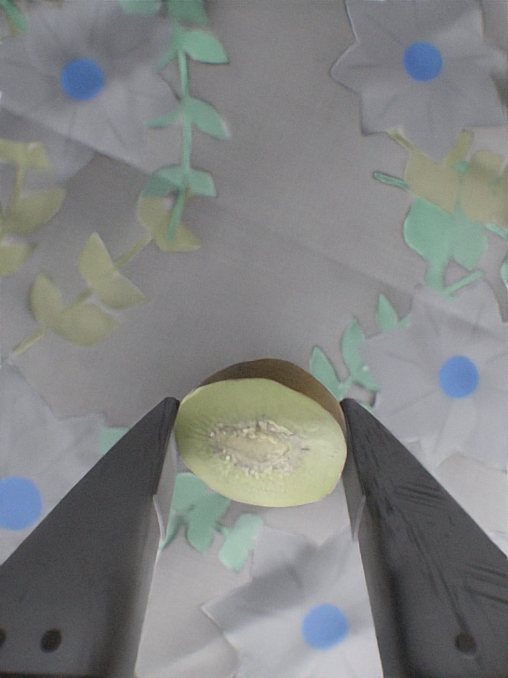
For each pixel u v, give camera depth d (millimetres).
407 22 187
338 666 191
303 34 184
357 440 151
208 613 187
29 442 180
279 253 186
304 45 184
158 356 183
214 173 183
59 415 181
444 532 119
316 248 187
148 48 180
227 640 188
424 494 130
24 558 113
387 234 189
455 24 189
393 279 189
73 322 180
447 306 191
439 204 190
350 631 191
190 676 187
